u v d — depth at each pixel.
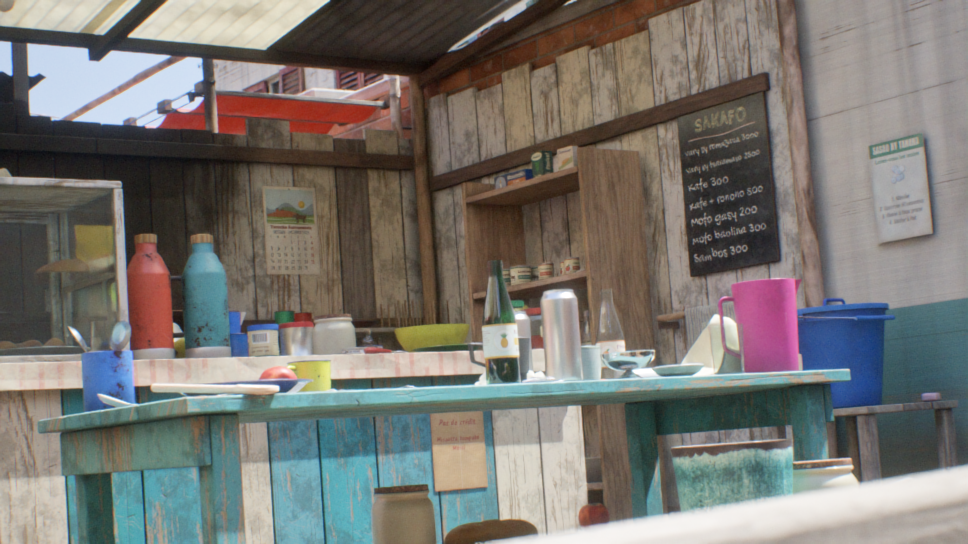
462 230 6.707
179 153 6.244
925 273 4.843
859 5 5.051
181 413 2.346
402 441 4.249
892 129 4.946
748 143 5.360
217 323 4.011
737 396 3.338
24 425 3.663
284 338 4.151
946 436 4.594
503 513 4.408
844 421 5.094
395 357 4.230
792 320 3.151
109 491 2.789
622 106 5.898
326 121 7.133
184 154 6.256
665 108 5.675
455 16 6.431
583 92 6.078
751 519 0.518
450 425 4.340
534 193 6.043
